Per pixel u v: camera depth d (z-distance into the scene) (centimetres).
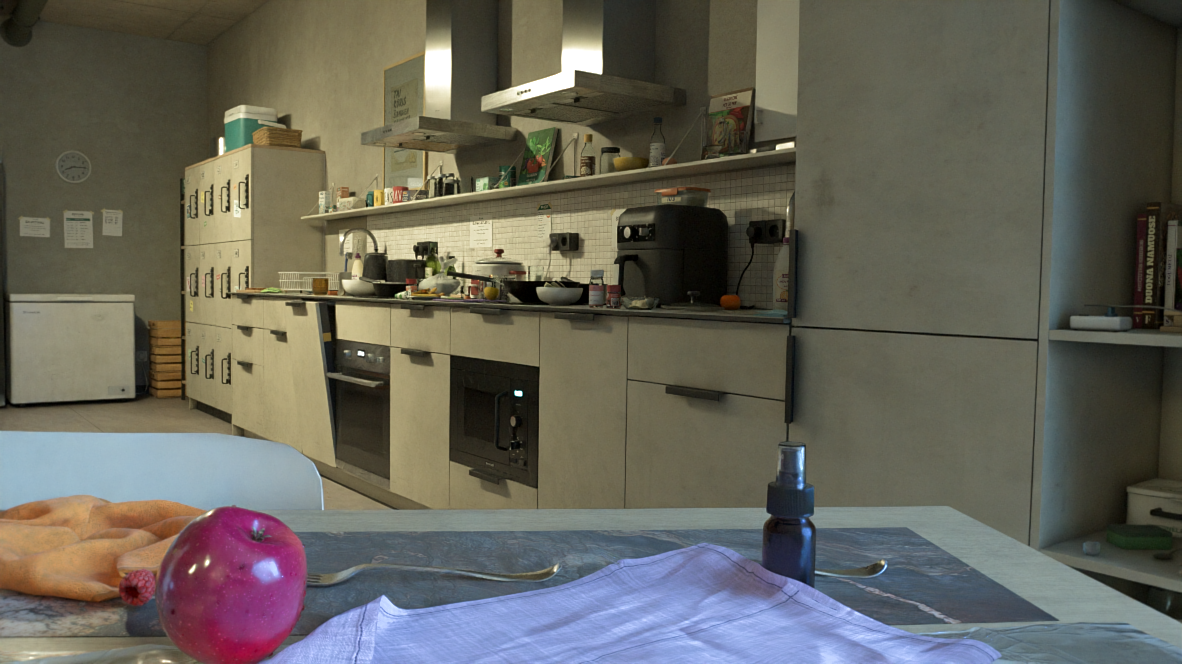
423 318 372.6
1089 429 184.1
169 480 90.7
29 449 90.4
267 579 48.1
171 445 91.3
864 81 204.3
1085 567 168.4
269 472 90.2
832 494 213.6
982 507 184.2
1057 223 172.9
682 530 80.9
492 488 333.0
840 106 209.6
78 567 63.4
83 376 733.0
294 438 493.0
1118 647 55.1
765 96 305.8
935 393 192.1
